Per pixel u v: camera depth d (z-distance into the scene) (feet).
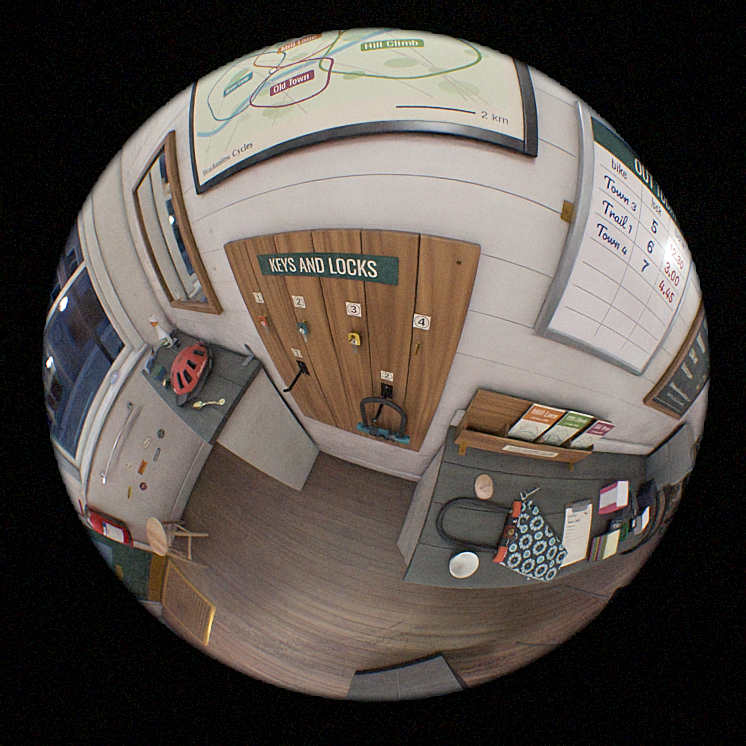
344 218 1.004
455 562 1.193
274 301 1.567
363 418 2.174
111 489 1.198
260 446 2.739
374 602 2.511
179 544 2.582
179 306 2.223
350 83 0.329
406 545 2.176
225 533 3.257
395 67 0.219
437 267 1.000
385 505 4.015
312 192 0.913
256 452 2.659
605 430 1.144
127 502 1.559
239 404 2.252
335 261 1.150
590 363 1.020
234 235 1.242
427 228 0.923
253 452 2.593
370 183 0.818
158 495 2.639
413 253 0.988
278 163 0.778
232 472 4.349
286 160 0.761
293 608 2.234
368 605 2.457
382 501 4.075
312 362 2.021
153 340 2.733
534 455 1.665
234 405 2.127
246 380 2.279
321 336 1.697
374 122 0.512
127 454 1.981
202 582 2.018
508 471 1.677
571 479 1.449
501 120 0.333
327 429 3.552
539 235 0.705
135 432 2.310
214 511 3.578
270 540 3.364
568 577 1.709
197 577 2.069
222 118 0.398
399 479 4.377
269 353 2.195
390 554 3.290
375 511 3.936
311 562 3.126
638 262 0.379
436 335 1.324
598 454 1.514
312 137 0.604
